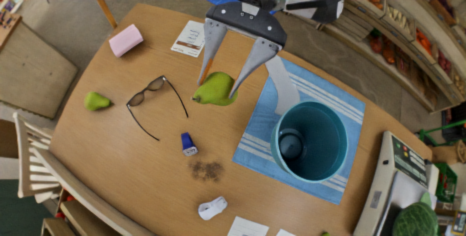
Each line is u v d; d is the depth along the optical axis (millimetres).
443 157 983
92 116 514
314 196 495
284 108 539
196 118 527
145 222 460
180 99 501
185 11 1624
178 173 494
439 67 981
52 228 278
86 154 488
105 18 1600
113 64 554
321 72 578
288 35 1608
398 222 321
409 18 1025
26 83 894
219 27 253
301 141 519
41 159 402
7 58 624
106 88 535
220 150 512
